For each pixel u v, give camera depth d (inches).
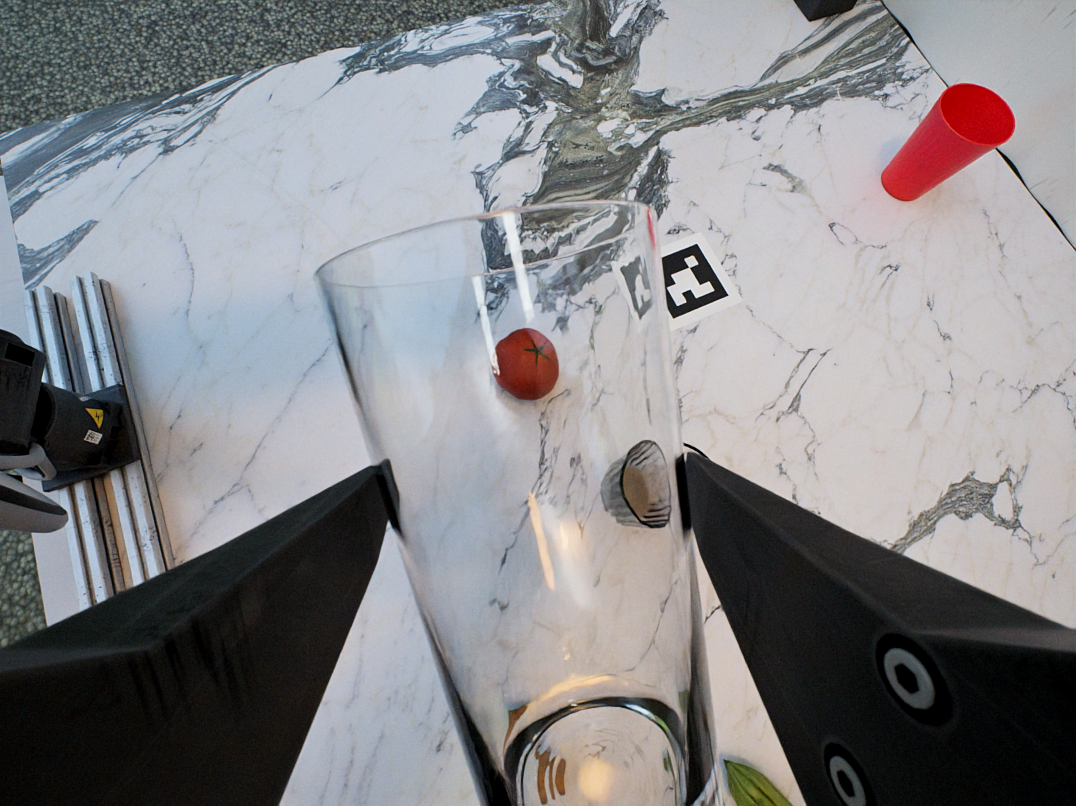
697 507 3.76
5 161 18.52
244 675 2.41
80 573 14.16
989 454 17.88
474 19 21.98
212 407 16.51
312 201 18.91
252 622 2.45
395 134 20.01
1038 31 19.34
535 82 21.23
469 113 20.54
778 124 21.47
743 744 14.79
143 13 65.06
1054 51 19.08
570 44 21.95
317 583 2.99
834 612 2.28
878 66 22.82
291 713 2.79
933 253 20.14
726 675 15.28
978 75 21.60
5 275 17.42
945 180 21.23
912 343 18.93
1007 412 18.39
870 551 2.44
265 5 66.79
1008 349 19.13
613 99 21.25
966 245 20.36
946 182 21.20
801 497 16.98
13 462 8.85
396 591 15.32
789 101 21.88
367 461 16.35
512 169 19.92
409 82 20.78
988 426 18.18
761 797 13.36
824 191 20.64
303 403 16.74
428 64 21.11
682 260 19.26
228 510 15.65
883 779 2.07
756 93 21.88
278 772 2.69
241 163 19.17
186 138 19.31
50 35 63.11
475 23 21.92
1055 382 18.87
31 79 61.10
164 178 18.76
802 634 2.54
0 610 45.15
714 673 15.27
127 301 17.33
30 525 4.73
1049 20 18.93
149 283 17.56
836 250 19.87
